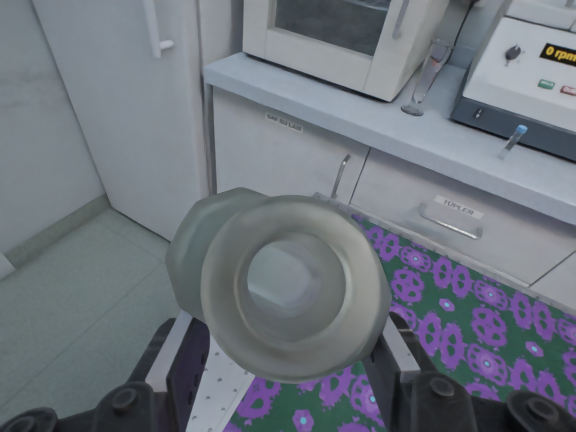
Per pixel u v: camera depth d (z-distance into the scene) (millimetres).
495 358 489
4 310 1143
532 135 633
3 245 1185
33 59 1012
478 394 446
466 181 596
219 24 796
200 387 407
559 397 458
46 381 1003
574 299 659
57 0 850
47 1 872
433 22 755
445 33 1005
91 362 1059
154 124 960
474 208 651
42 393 979
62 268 1294
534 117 614
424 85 660
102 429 62
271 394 411
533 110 609
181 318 99
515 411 64
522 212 607
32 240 1274
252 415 392
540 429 60
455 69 995
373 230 658
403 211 742
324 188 821
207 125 939
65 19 879
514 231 637
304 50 730
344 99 715
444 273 599
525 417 63
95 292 1238
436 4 656
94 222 1487
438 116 715
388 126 646
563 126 600
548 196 541
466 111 667
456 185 641
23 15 942
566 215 545
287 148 804
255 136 834
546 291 680
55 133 1175
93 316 1170
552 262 636
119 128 1069
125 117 1014
